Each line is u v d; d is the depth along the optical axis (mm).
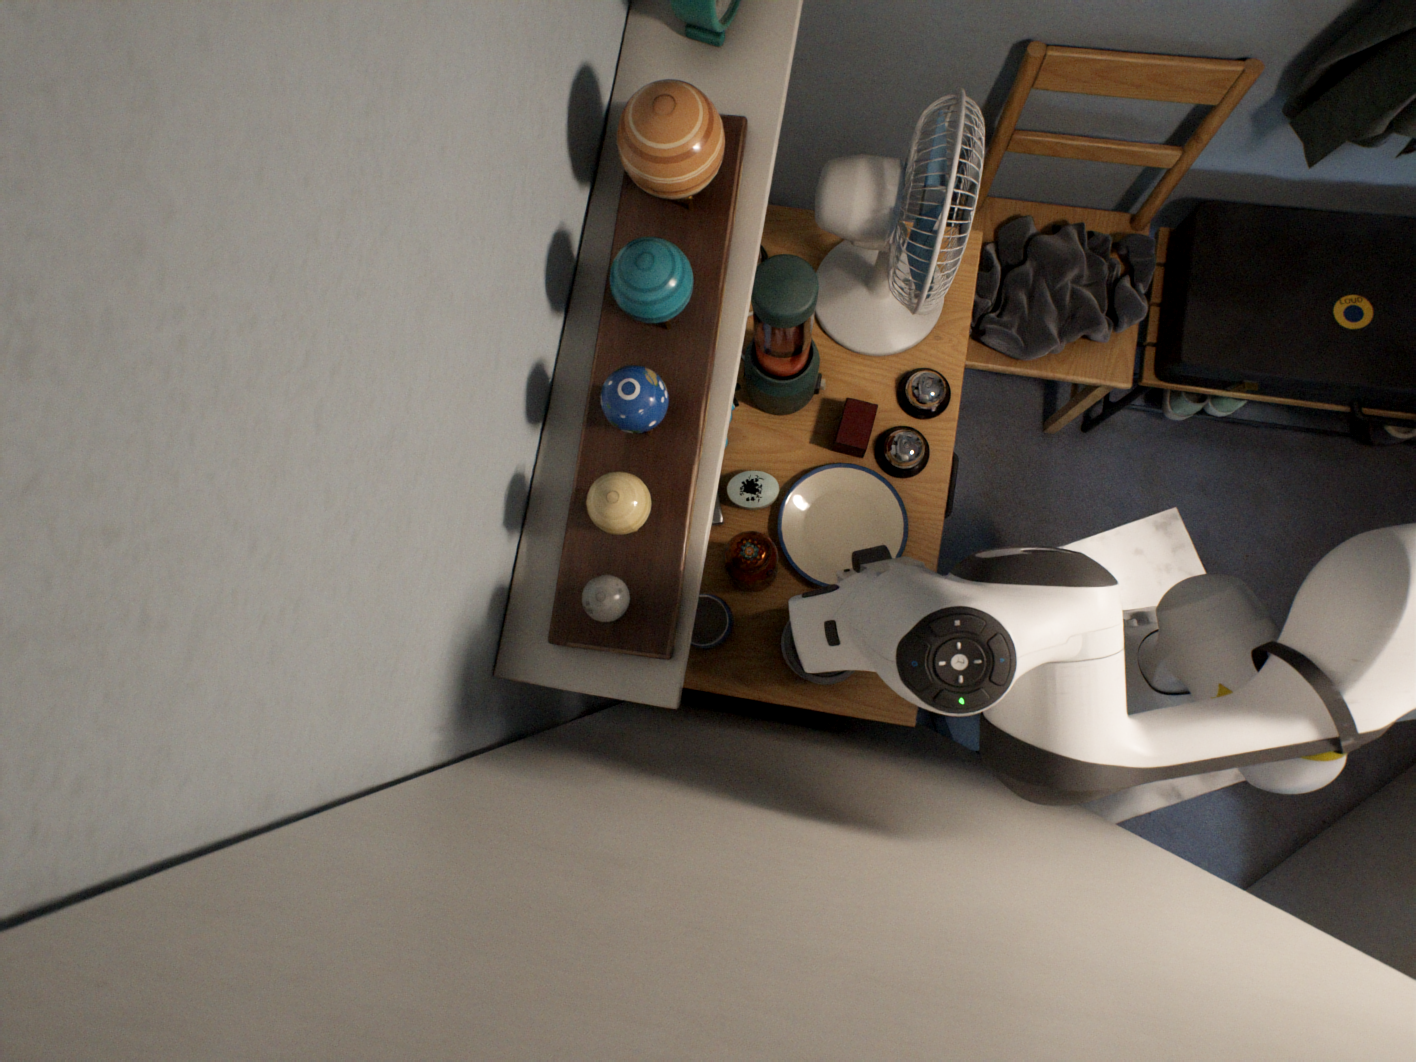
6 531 251
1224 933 484
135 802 320
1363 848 1835
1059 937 418
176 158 291
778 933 354
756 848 496
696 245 726
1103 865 621
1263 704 533
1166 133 1595
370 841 386
